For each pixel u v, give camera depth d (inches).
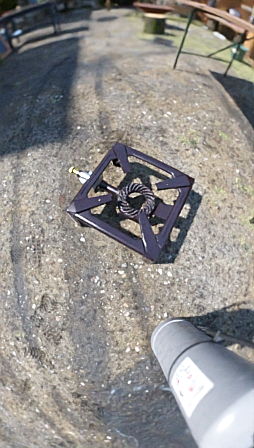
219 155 37.71
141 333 27.75
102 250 31.56
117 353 26.68
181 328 22.24
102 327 27.98
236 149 38.61
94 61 50.64
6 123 40.98
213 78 49.27
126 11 99.19
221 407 6.19
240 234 32.56
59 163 36.37
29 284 29.56
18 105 43.29
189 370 12.23
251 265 30.84
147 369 25.78
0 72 54.06
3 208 33.56
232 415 5.19
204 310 28.73
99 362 26.11
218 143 38.80
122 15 88.38
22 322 27.59
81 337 27.37
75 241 31.92
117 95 43.10
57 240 31.92
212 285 29.94
